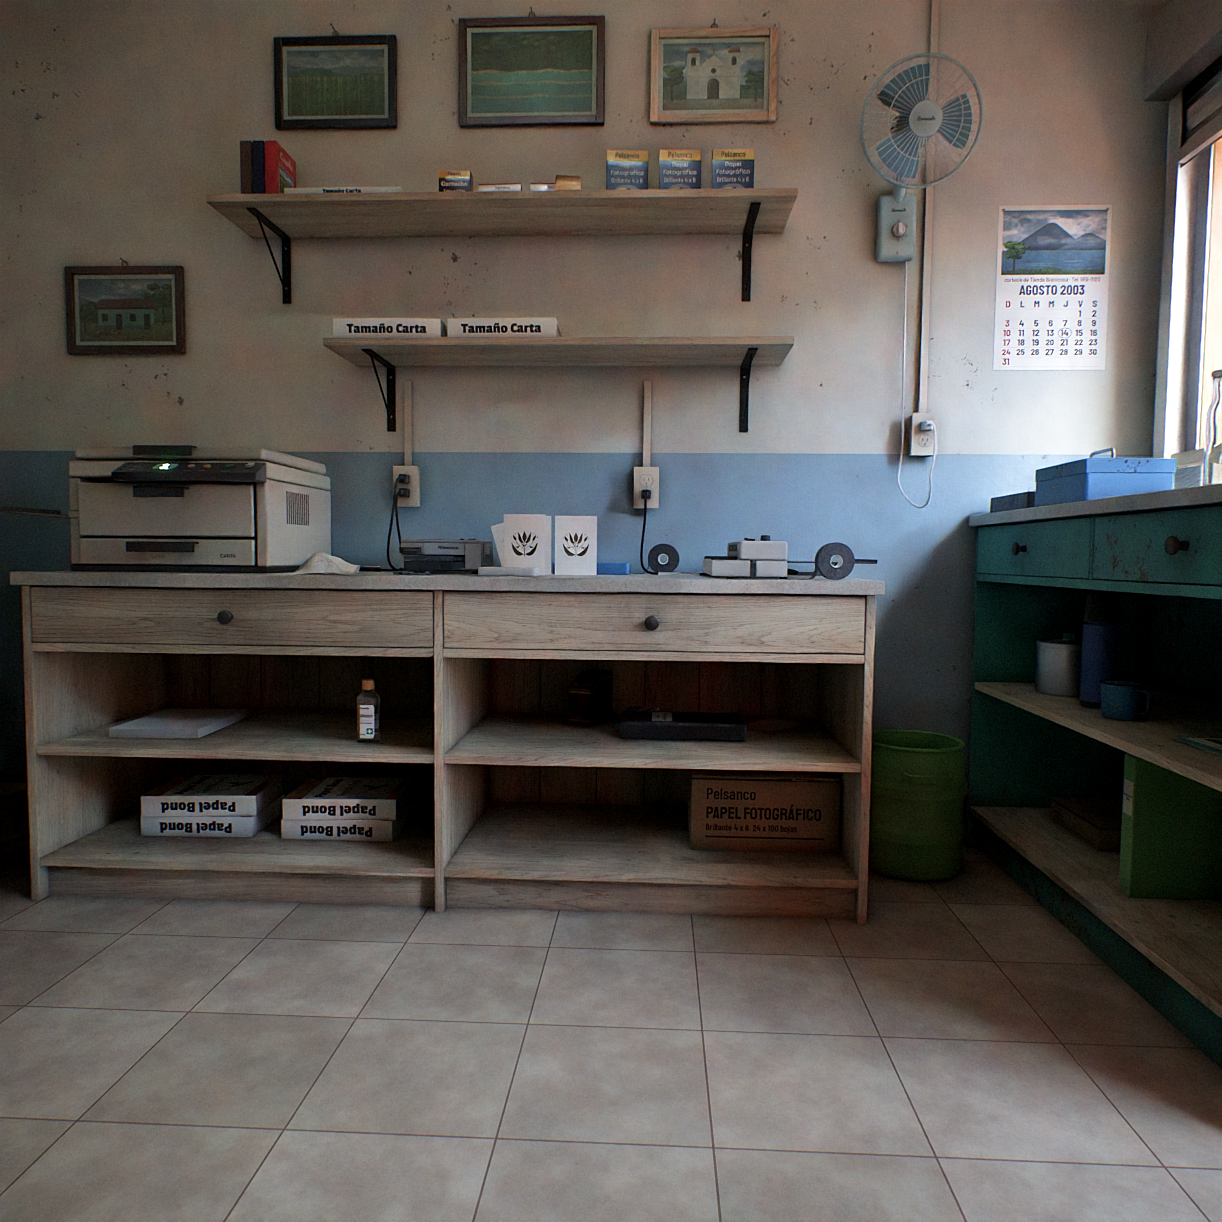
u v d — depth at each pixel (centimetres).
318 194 223.5
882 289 243.1
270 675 255.1
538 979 168.3
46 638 200.3
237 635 198.0
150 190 251.6
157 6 248.4
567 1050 144.2
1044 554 200.5
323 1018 153.4
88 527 207.7
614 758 195.9
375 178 248.2
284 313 252.0
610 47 242.8
